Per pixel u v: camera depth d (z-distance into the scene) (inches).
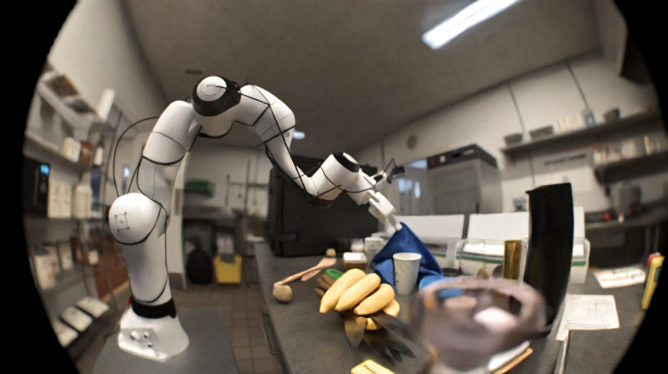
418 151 122.97
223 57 58.77
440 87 83.91
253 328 48.88
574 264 7.95
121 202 6.45
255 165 180.30
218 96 11.97
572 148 37.51
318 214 37.20
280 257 33.33
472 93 82.96
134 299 6.88
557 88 39.26
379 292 12.36
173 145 11.42
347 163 19.94
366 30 53.71
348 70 77.79
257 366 30.56
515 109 62.69
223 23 41.16
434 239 31.09
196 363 7.61
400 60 68.75
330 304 11.35
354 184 22.72
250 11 39.70
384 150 155.84
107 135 80.55
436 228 31.66
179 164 12.80
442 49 57.66
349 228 40.32
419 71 74.33
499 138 72.46
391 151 147.95
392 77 81.27
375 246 31.52
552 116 45.04
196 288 66.89
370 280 13.18
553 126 45.37
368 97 100.42
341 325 12.01
